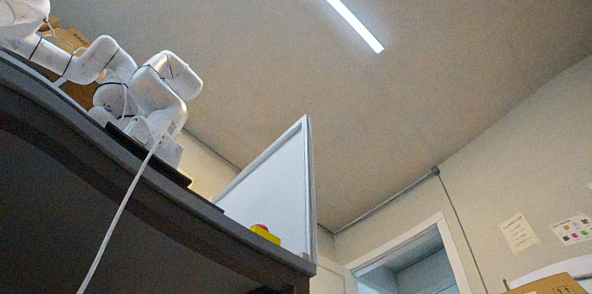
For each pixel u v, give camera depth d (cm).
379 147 285.4
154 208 43.5
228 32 224.8
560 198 178.3
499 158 242.0
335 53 234.9
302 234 71.6
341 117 267.6
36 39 61.5
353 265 297.0
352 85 250.3
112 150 42.3
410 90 251.6
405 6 210.7
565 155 191.8
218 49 232.5
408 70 241.3
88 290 71.8
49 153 37.0
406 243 272.3
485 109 259.6
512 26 211.5
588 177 173.5
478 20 211.6
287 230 77.4
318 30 224.4
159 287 65.6
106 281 67.1
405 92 252.8
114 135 45.7
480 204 232.2
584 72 217.7
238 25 221.7
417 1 207.6
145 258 58.0
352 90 252.9
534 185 199.1
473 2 203.3
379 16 216.5
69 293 73.8
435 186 284.9
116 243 55.7
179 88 85.4
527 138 227.1
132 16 212.0
